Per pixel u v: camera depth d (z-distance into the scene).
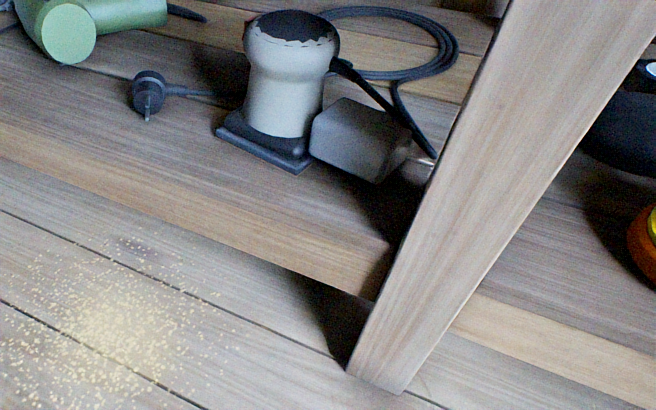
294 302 0.665
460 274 0.400
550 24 0.255
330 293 0.673
